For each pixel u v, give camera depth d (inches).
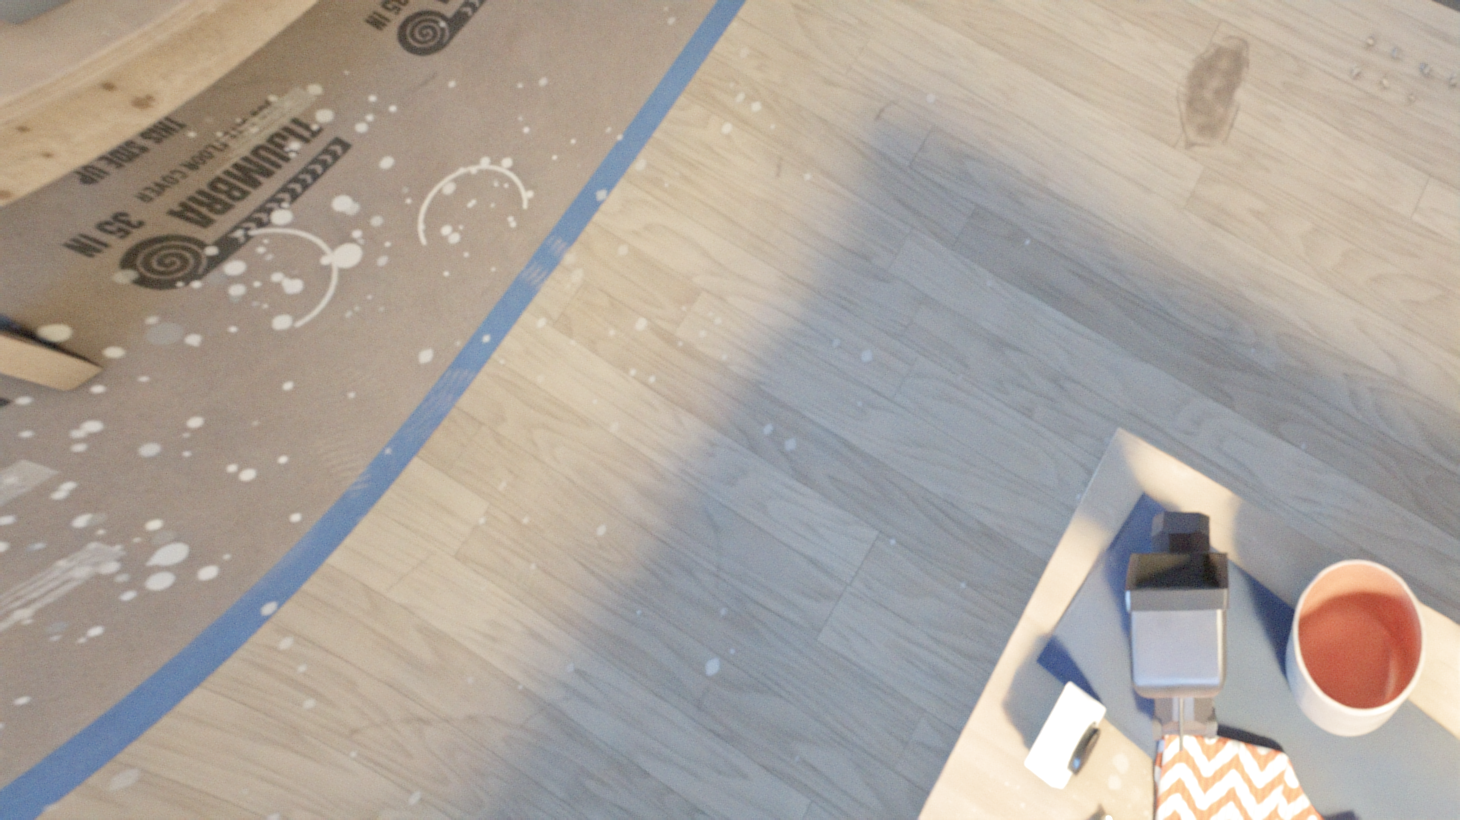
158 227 69.93
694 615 62.38
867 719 60.50
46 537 64.08
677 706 60.78
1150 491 28.68
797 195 71.03
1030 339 67.78
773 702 60.82
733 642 61.89
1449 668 27.19
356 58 74.13
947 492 64.63
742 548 63.61
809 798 59.21
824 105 73.20
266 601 62.79
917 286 68.95
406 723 60.60
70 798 59.99
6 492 64.85
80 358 67.26
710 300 68.66
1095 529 28.36
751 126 72.69
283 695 61.20
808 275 69.20
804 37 74.93
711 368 67.20
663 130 72.61
